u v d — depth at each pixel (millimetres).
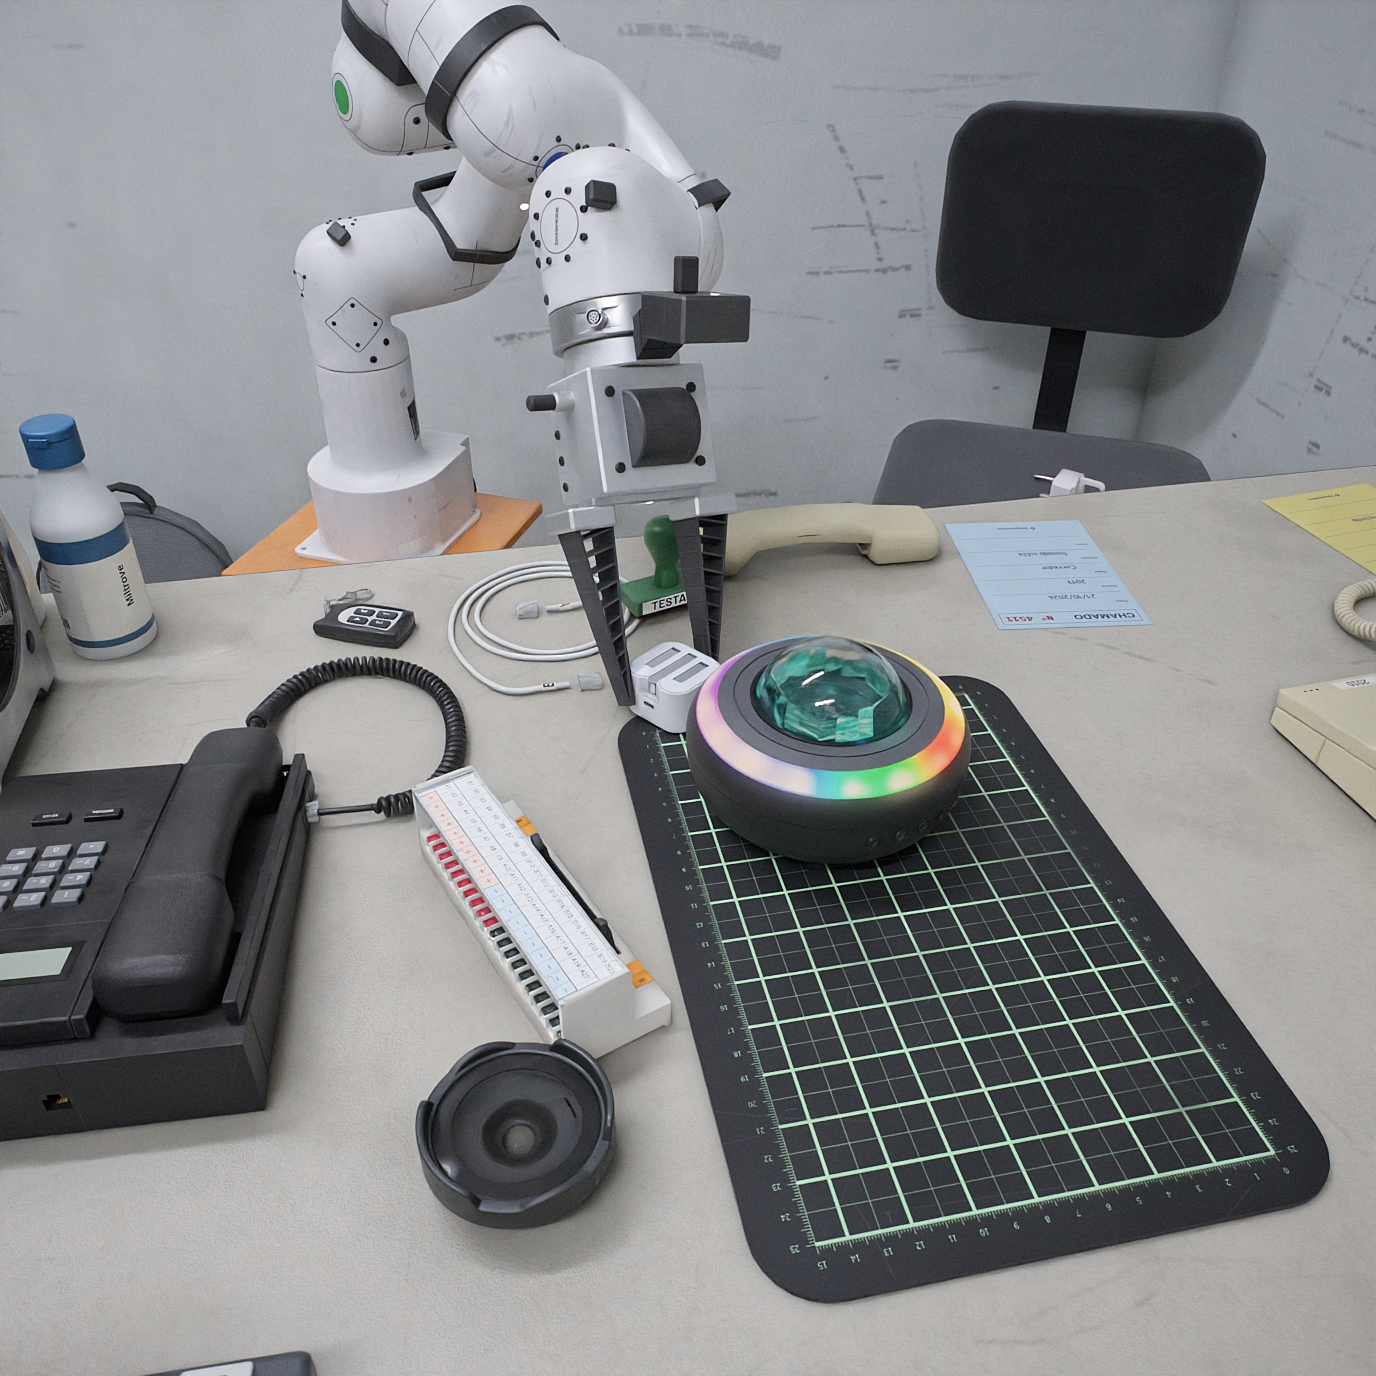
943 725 594
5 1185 469
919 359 1916
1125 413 2057
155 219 1566
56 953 497
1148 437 2052
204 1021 477
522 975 532
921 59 1657
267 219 1595
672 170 712
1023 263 1683
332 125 1548
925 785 571
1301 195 1633
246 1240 452
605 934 546
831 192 1734
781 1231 453
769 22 1589
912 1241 450
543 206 664
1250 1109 498
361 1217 460
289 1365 390
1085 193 1600
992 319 1748
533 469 1882
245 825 591
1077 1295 438
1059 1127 491
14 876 545
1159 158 1545
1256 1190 469
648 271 659
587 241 651
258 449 1770
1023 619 810
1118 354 1988
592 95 700
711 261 711
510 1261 446
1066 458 1681
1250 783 674
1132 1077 510
